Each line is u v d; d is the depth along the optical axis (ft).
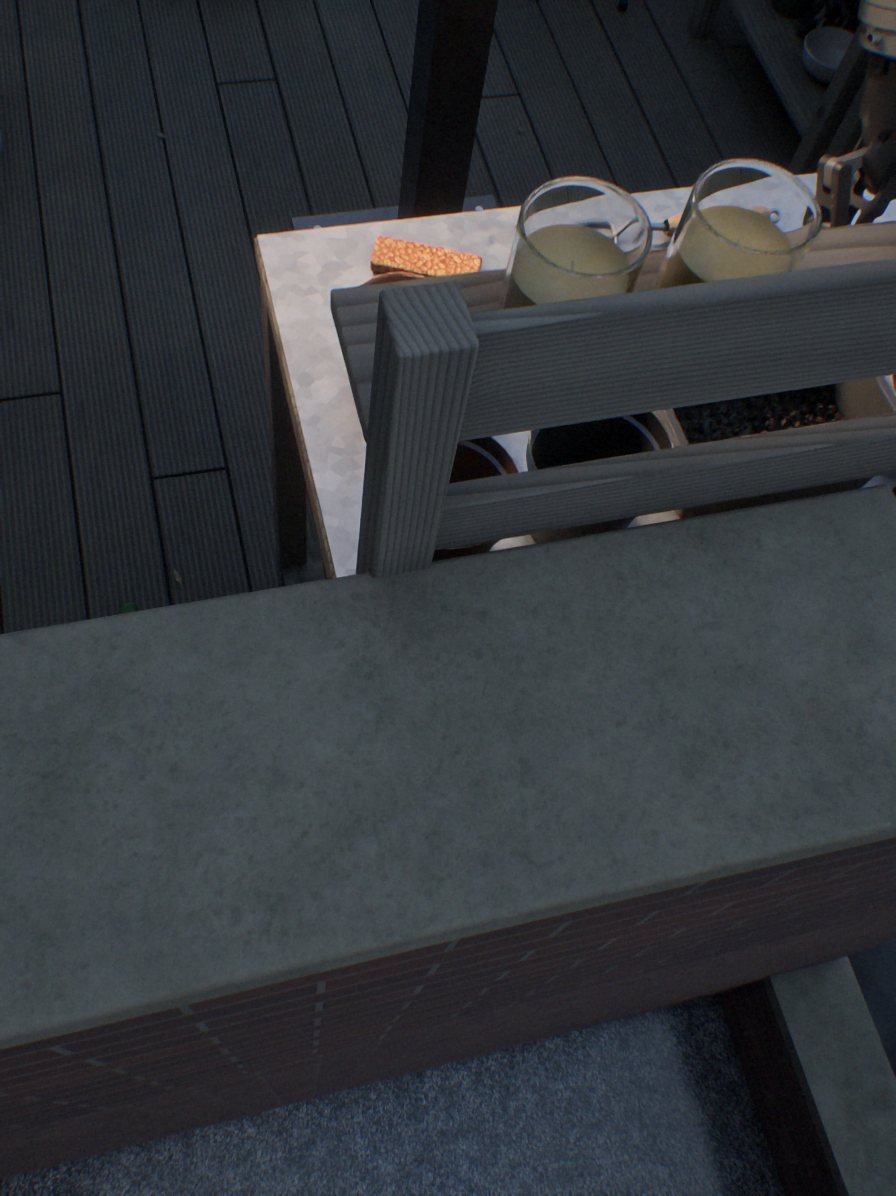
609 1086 13.553
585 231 2.199
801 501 2.639
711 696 2.376
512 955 3.744
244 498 6.684
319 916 2.085
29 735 2.196
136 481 6.667
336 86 8.461
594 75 8.798
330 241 3.852
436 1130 13.148
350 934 2.076
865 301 2.057
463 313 1.785
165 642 2.315
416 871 2.141
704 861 2.206
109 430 6.819
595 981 6.045
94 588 6.311
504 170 8.207
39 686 2.245
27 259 7.388
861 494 2.663
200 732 2.231
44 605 6.233
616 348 1.997
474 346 1.762
